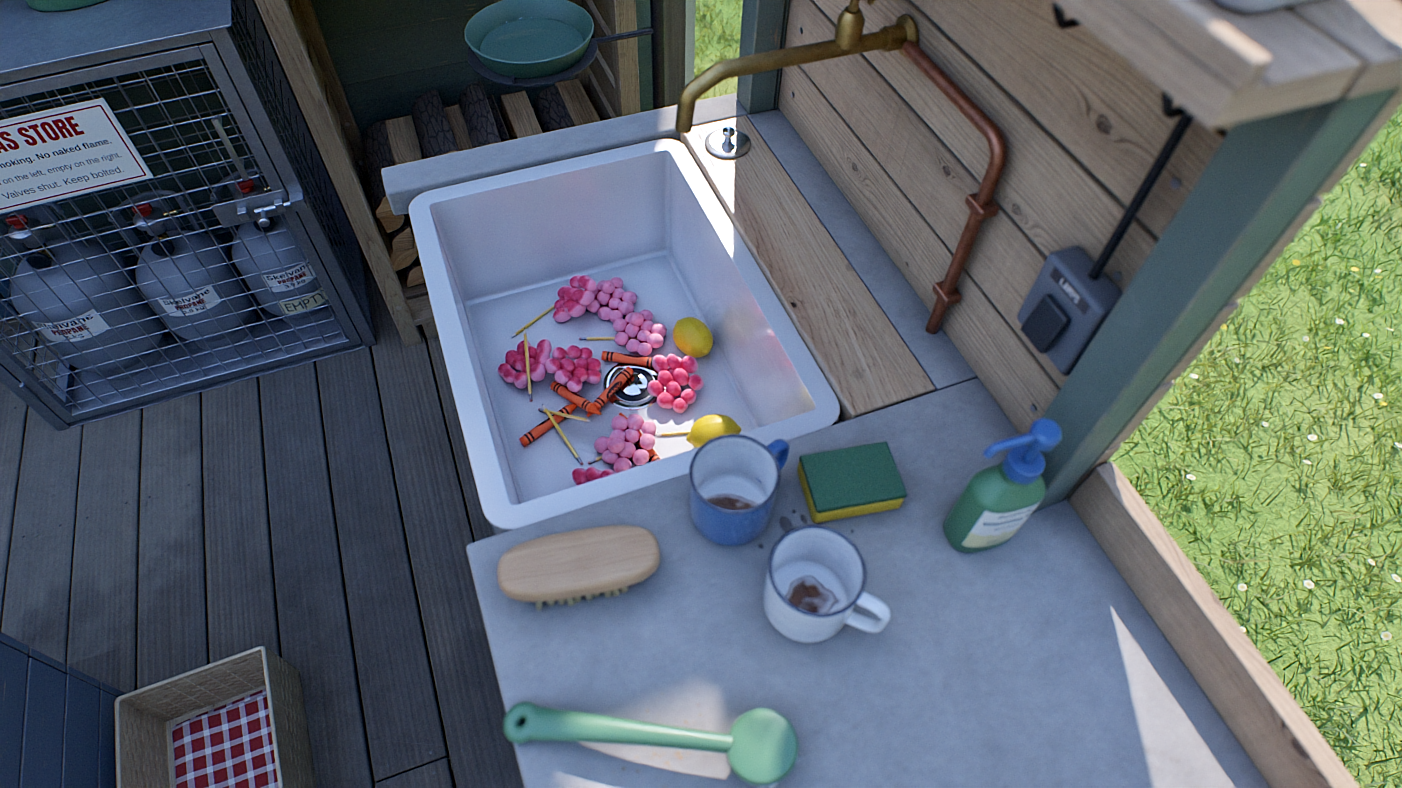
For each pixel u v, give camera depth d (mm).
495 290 1237
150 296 1825
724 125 1173
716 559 764
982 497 700
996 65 723
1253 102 358
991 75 734
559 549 714
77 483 1790
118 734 1314
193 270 1825
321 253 1770
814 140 1119
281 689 1428
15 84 1265
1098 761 661
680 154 1145
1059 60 649
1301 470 2244
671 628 722
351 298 1903
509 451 1076
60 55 1249
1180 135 540
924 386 895
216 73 1384
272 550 1708
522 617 724
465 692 1543
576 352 1140
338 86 1858
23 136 1333
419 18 1879
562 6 1244
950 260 888
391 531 1742
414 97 2034
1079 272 664
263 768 1435
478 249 1162
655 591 743
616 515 788
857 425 861
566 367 1114
